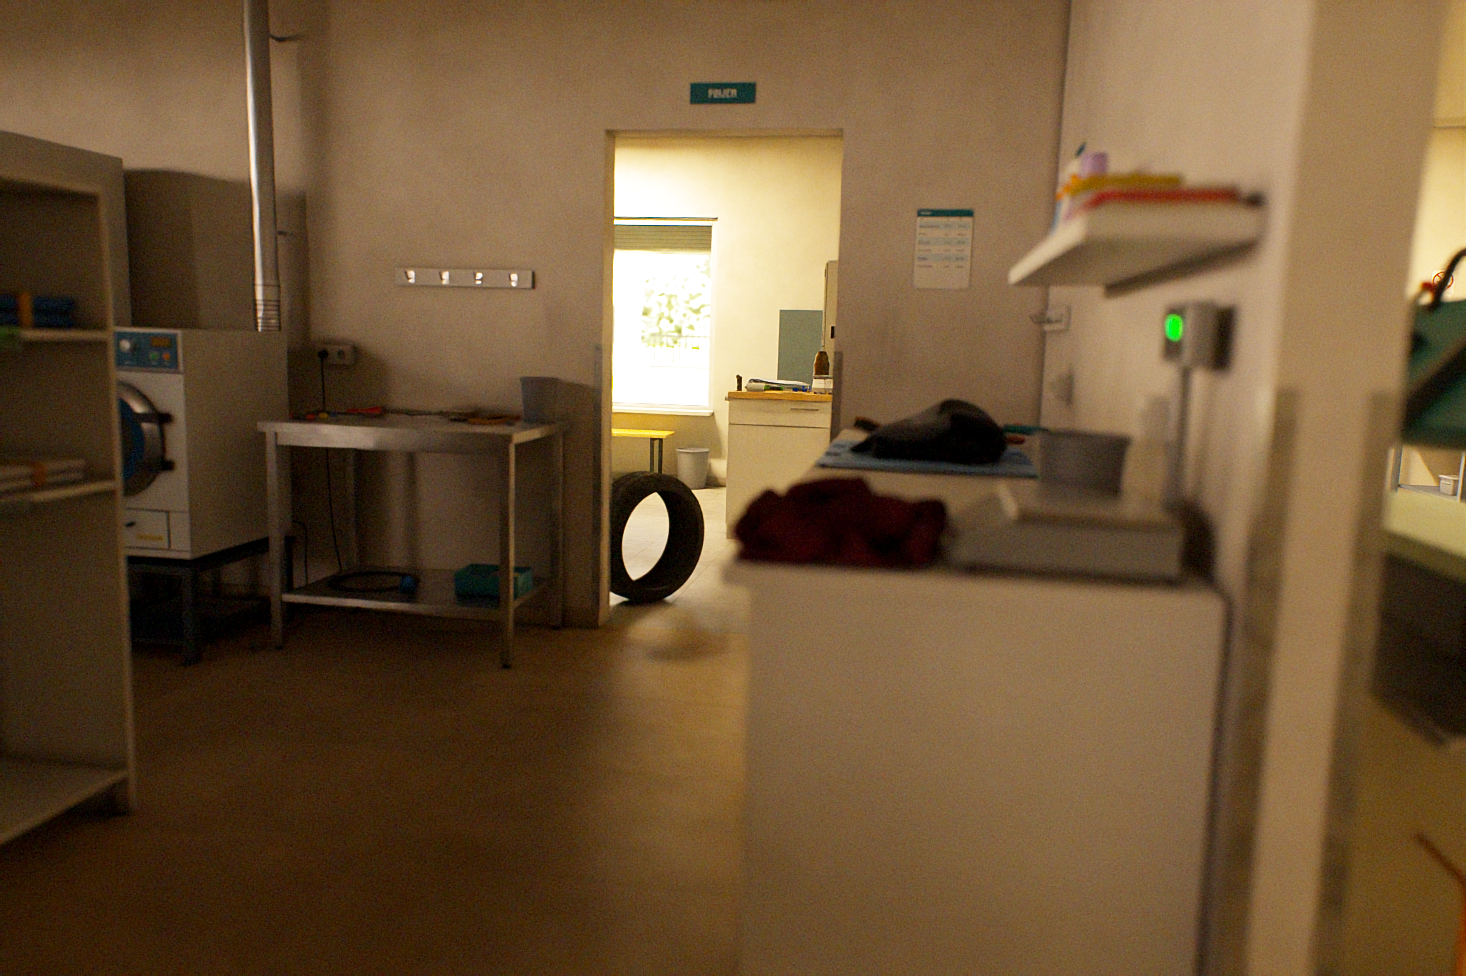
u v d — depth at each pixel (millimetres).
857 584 1596
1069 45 3824
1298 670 1437
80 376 2582
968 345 4077
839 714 1627
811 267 8483
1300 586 1423
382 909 2298
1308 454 1401
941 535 1748
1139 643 1533
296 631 4337
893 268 4090
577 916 2287
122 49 4549
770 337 8613
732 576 1630
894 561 1618
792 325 7951
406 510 4588
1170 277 2011
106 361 2564
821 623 1614
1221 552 1582
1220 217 1471
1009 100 3940
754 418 6370
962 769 1604
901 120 4017
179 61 4510
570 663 4010
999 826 1605
